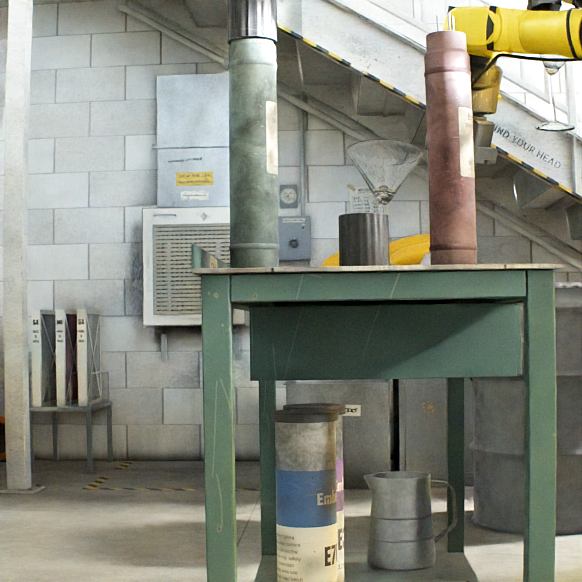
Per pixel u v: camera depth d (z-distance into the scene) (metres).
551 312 1.274
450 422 2.210
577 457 3.486
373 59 4.702
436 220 1.394
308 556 1.355
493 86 1.564
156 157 5.877
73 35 5.928
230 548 1.280
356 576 2.006
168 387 5.826
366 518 3.950
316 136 5.842
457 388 2.212
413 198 5.805
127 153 5.885
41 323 5.366
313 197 5.829
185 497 4.514
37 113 5.918
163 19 5.905
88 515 4.048
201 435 5.809
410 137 5.653
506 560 3.137
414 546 2.048
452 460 2.207
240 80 1.344
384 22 5.849
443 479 4.690
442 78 1.391
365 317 1.561
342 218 1.363
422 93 4.679
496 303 1.553
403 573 2.020
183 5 5.824
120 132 5.892
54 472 5.303
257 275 1.292
